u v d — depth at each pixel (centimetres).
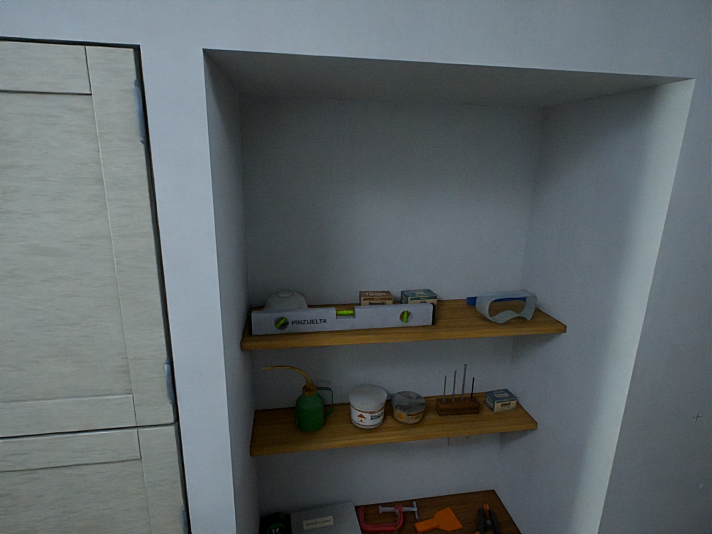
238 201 90.4
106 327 62.8
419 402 113.3
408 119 102.7
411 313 98.3
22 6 50.4
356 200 105.8
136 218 58.9
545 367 109.4
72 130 55.3
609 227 86.4
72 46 52.3
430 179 107.6
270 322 91.2
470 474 135.7
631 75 66.5
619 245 83.9
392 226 109.2
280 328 92.9
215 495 73.0
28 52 51.7
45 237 58.1
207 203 60.0
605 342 88.3
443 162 107.0
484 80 72.8
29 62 52.0
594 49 63.5
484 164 108.9
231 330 75.7
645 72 65.8
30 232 57.6
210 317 64.5
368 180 105.0
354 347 116.6
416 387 123.5
